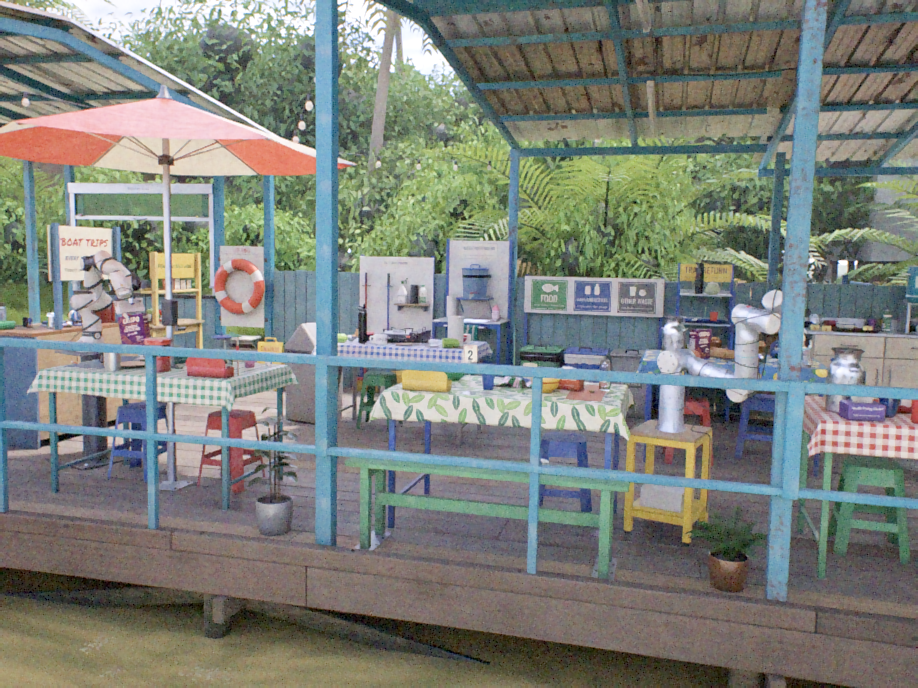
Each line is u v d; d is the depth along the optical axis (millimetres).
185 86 7094
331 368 3790
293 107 23088
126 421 5089
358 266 14188
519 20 5285
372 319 8497
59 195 15363
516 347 8209
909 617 3381
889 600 3547
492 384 4294
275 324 8881
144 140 5241
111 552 4140
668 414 4239
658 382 3365
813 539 4294
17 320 15031
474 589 3653
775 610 3320
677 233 13268
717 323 7321
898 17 4920
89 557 4177
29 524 4248
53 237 5932
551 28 5386
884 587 3686
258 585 3939
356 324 8635
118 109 4287
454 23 5382
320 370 3752
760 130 7511
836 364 3856
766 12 5006
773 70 5519
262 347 8522
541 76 6331
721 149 7504
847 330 6936
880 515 4727
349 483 5119
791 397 3233
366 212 20084
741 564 3542
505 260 8078
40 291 16181
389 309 8437
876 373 6856
